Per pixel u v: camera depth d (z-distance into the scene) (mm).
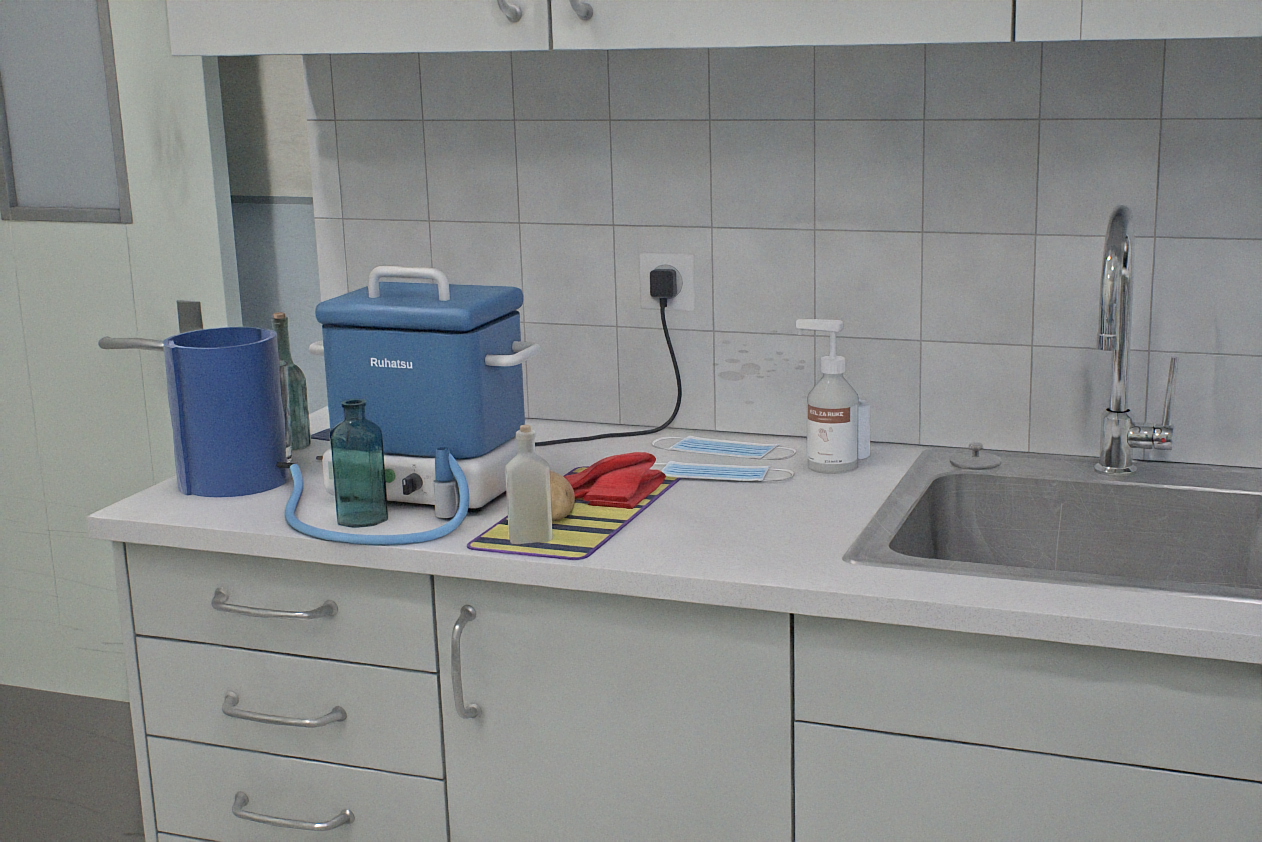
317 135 2552
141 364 2609
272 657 2132
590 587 1892
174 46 2225
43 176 2606
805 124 2275
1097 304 2195
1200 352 2164
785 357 2370
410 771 2099
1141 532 2130
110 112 2507
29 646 2841
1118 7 1791
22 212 2613
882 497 2104
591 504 2097
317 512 2116
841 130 2259
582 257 2444
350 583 2060
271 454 2214
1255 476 2134
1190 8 1766
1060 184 2174
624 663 1948
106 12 2465
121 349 2615
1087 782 1779
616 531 1997
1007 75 2164
